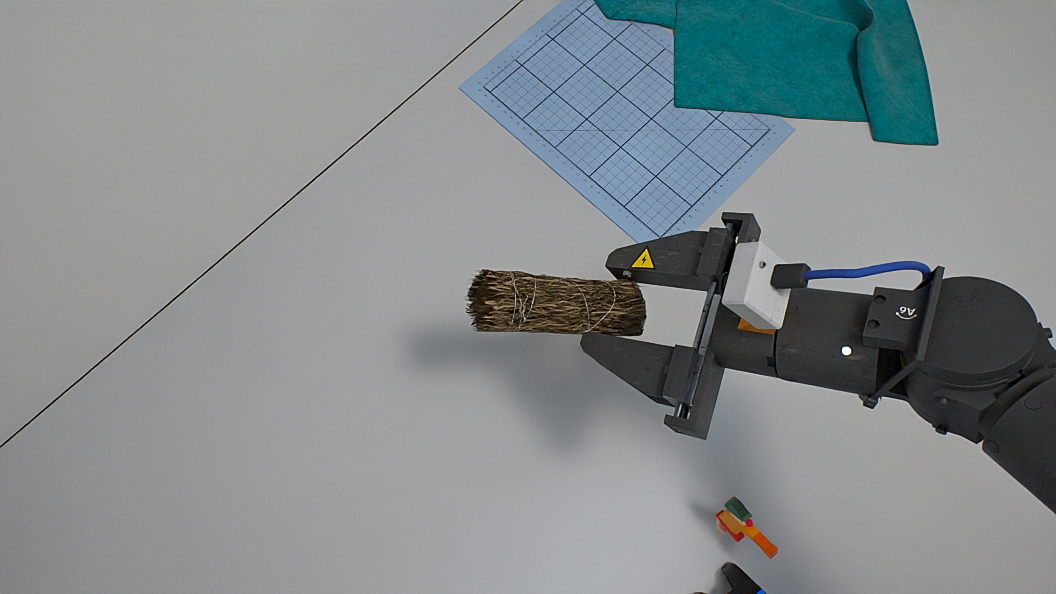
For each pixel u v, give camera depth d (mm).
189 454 631
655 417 642
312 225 707
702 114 747
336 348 664
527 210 712
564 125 743
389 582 595
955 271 689
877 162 730
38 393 624
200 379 654
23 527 611
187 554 603
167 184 570
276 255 696
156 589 594
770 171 727
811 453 631
